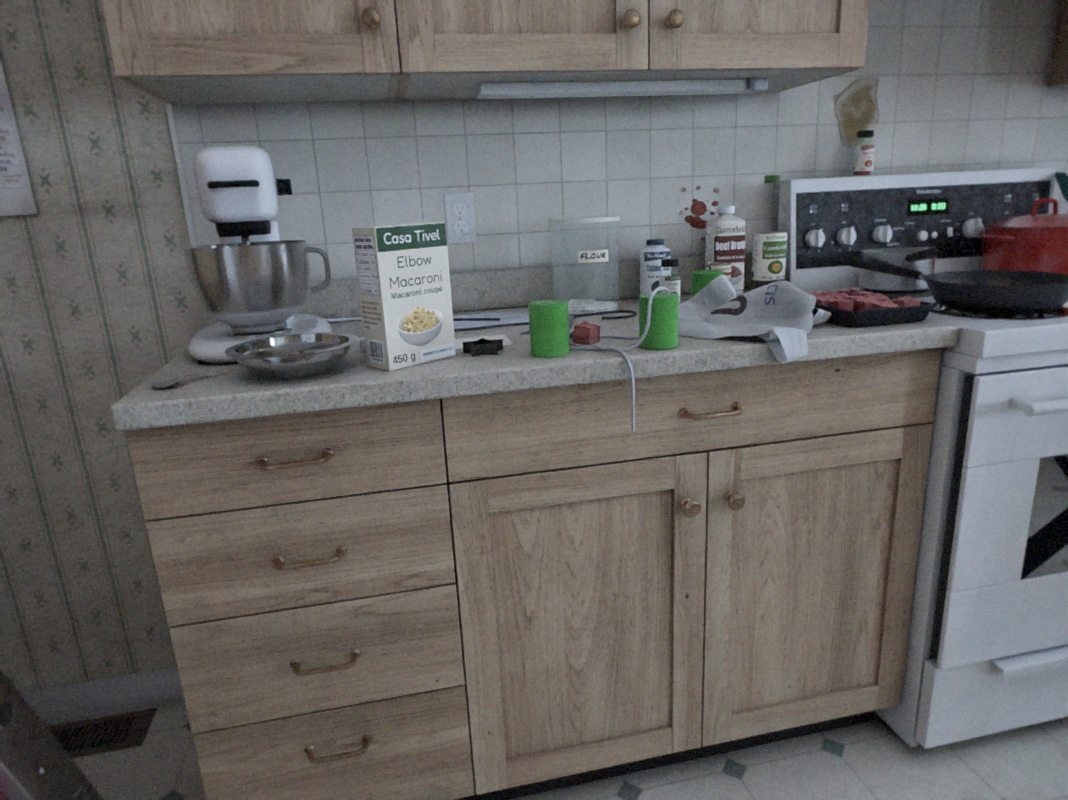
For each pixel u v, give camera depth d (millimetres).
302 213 1532
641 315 1147
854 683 1452
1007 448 1263
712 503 1253
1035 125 1861
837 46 1369
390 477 1111
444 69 1229
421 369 1089
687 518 1250
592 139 1624
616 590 1267
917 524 1367
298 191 1519
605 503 1216
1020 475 1286
